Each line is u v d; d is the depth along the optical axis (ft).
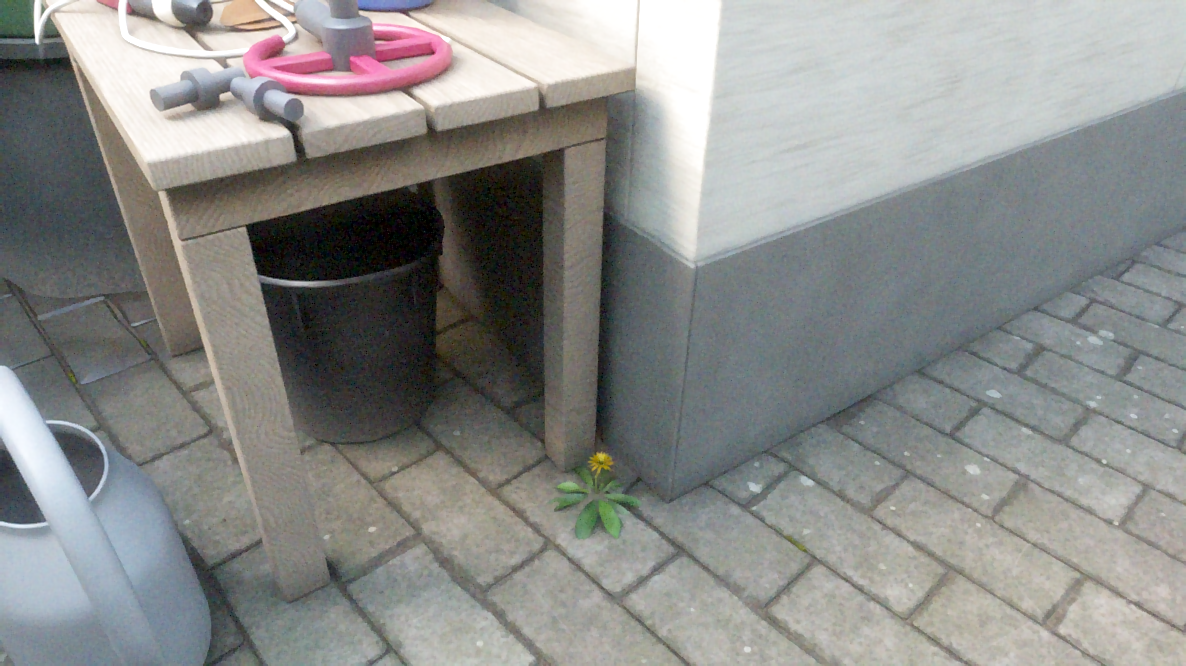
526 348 3.517
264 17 2.471
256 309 2.011
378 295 2.761
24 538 1.943
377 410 3.078
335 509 2.883
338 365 2.886
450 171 2.140
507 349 3.692
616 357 2.905
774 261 2.599
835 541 2.815
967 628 2.539
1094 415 3.405
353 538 2.778
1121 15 3.179
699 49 2.104
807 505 2.950
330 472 3.031
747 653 2.450
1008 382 3.577
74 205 3.778
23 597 1.954
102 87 1.980
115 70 2.085
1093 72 3.272
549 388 2.912
